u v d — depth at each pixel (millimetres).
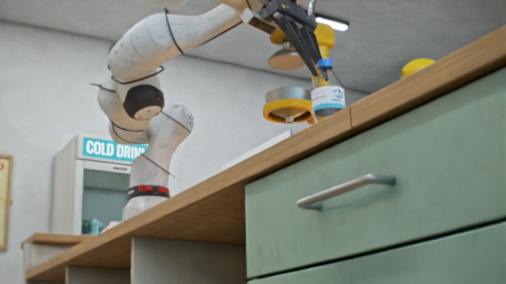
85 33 5023
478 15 4885
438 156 800
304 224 1024
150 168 1933
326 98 1254
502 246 696
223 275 1793
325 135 986
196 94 5412
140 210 1829
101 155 4263
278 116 1541
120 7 4671
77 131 4824
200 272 1762
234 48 5373
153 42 1529
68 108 4834
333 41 1584
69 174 4266
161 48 1537
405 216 836
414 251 813
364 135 928
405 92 848
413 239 819
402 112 876
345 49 5436
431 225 794
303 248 1017
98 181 4571
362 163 924
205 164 5283
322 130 994
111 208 4757
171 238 1730
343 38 5245
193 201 1343
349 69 5820
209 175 5274
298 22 1361
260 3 1499
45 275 2490
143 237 1710
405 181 844
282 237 1071
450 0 4672
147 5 4663
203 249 1784
